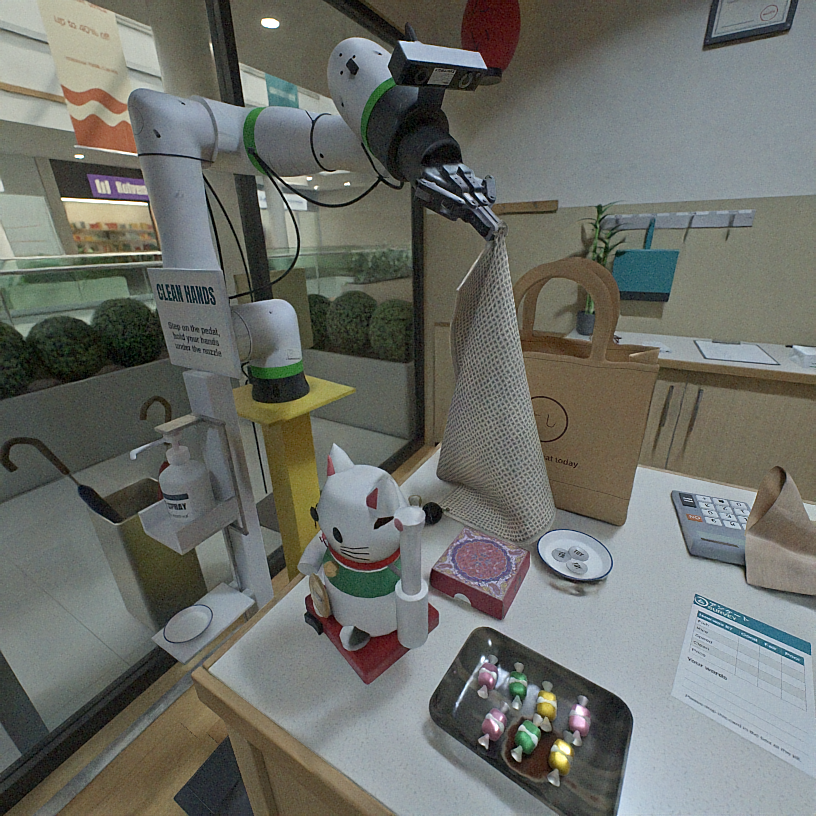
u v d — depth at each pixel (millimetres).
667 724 349
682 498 622
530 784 306
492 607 446
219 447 776
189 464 744
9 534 2041
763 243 1618
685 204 1697
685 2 1499
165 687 1324
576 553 521
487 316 509
